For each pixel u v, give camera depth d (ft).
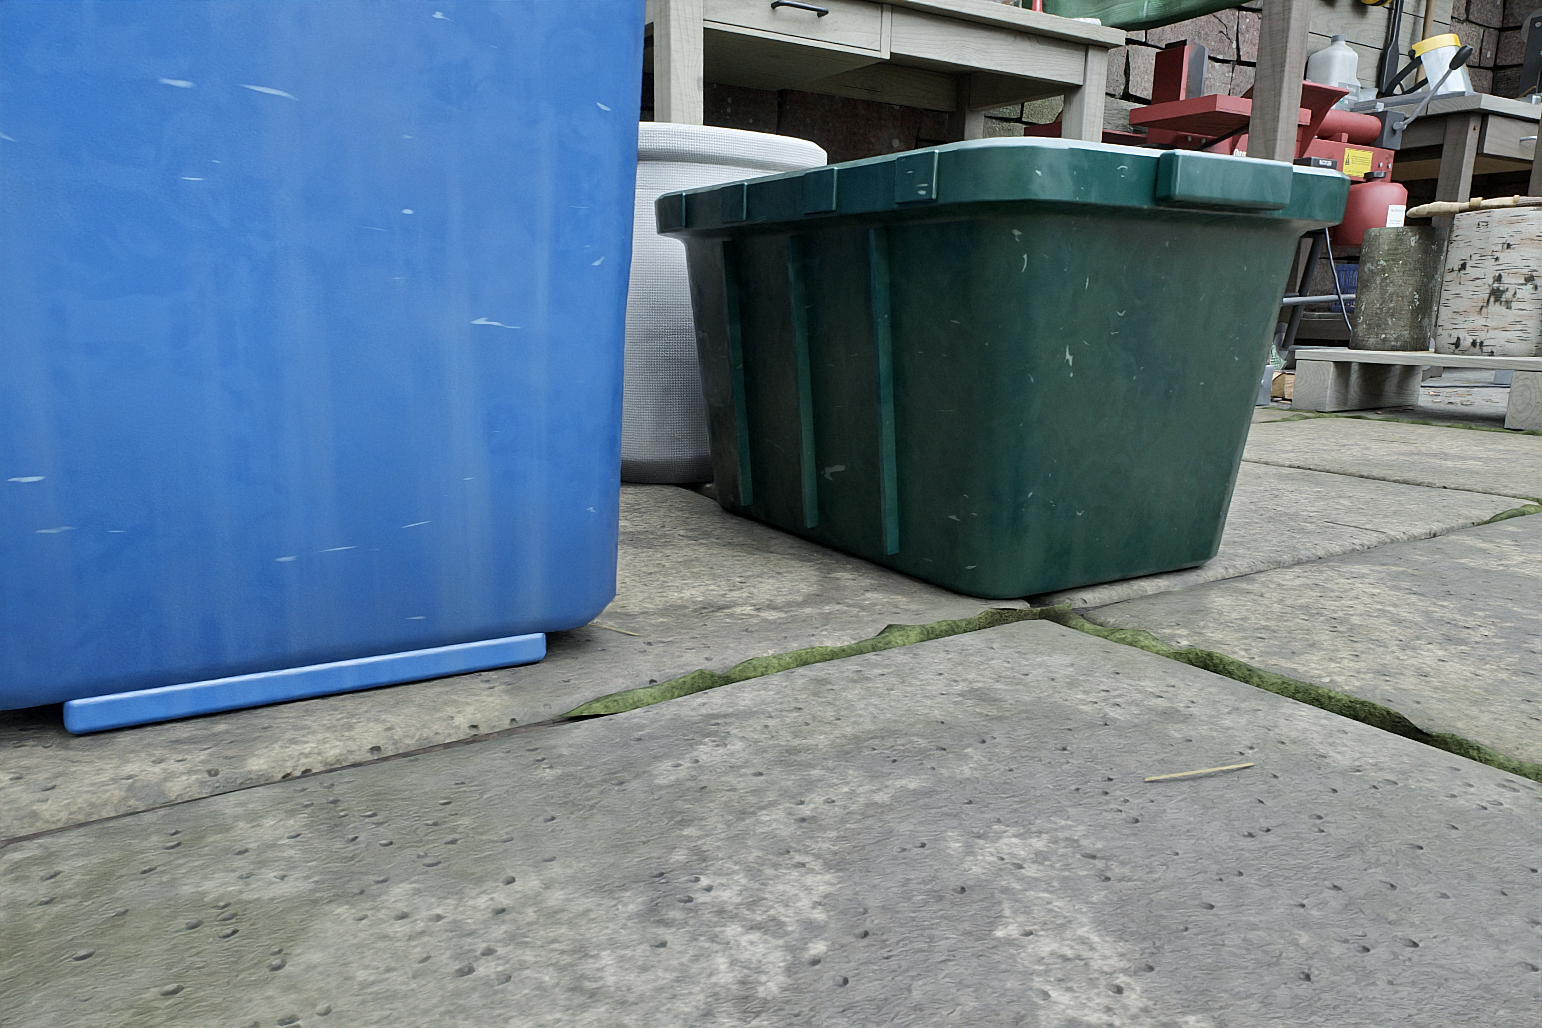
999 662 2.224
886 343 2.758
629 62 1.967
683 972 1.198
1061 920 1.307
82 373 1.658
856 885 1.379
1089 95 8.411
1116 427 2.704
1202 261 2.702
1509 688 2.153
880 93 9.083
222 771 1.706
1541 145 10.177
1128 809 1.593
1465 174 11.158
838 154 9.296
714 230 3.335
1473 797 1.659
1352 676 2.189
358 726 1.865
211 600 1.817
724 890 1.364
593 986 1.174
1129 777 1.698
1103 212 2.434
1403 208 10.229
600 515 2.146
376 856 1.441
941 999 1.155
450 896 1.349
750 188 3.083
